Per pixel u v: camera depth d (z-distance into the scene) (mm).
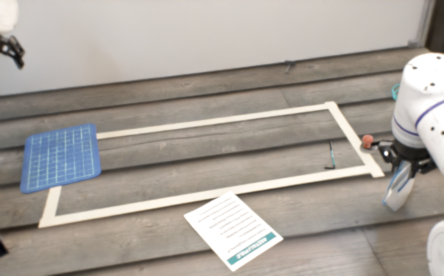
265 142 1294
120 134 1376
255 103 1480
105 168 1240
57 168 1249
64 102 1562
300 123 1364
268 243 981
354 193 1097
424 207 1045
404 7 1658
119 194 1147
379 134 1292
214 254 966
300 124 1360
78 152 1306
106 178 1204
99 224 1063
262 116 1411
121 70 1642
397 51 1728
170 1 1510
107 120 1448
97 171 1227
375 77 1571
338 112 1401
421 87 723
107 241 1018
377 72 1600
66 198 1148
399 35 1729
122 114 1473
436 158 704
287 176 1163
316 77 1601
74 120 1460
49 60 1578
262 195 1109
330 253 951
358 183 1125
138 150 1301
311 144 1272
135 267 952
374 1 1624
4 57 1547
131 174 1211
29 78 1609
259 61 1705
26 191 1176
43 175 1227
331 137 1294
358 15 1649
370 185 1117
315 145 1267
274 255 954
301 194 1104
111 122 1436
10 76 1594
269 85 1576
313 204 1073
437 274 673
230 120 1403
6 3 853
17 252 1009
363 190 1103
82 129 1407
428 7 1640
